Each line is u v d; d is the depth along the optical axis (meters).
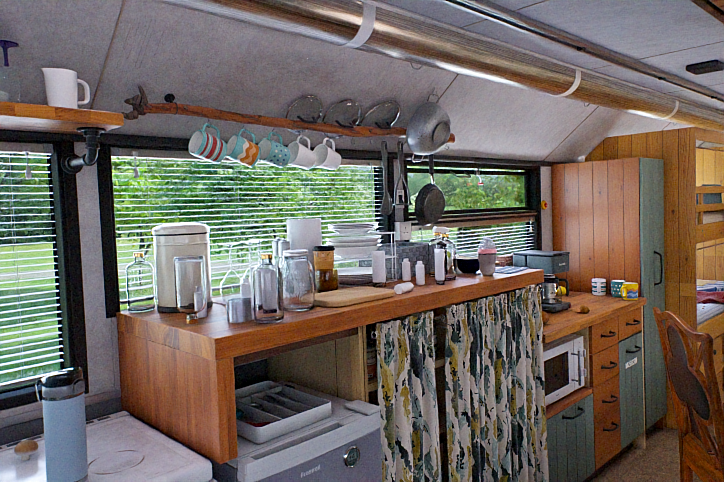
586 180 3.543
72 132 1.589
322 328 1.564
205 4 1.382
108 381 1.743
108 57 1.524
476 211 3.213
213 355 1.339
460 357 2.028
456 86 2.454
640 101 3.234
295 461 1.468
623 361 3.139
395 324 1.783
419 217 2.553
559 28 2.034
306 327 1.524
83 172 1.685
